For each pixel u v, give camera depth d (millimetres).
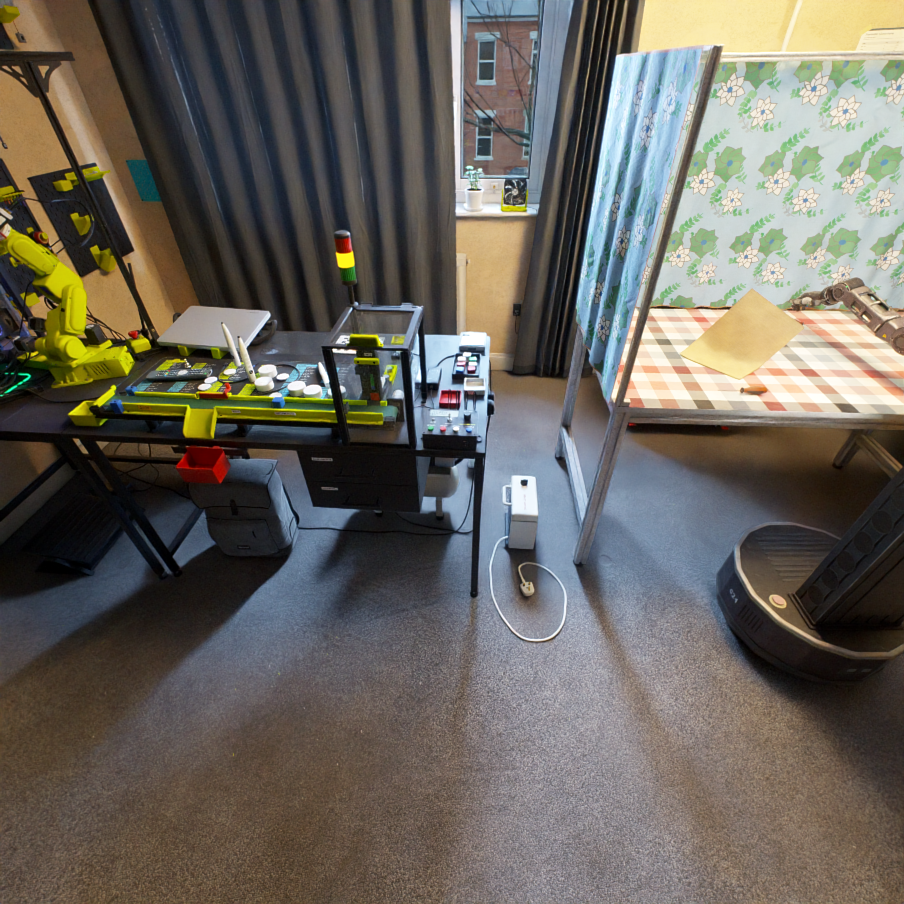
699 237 1695
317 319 2805
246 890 1127
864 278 1745
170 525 2044
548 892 1118
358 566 1863
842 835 1195
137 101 2160
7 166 1939
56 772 1323
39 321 1488
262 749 1362
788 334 1431
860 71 1377
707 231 1676
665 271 1792
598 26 1867
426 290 2665
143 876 1149
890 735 1372
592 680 1505
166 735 1394
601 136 2085
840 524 2005
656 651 1578
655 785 1283
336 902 1109
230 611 1713
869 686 1481
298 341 1781
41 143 2079
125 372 1582
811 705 1439
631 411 1336
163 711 1446
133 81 2116
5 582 1822
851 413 1293
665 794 1267
